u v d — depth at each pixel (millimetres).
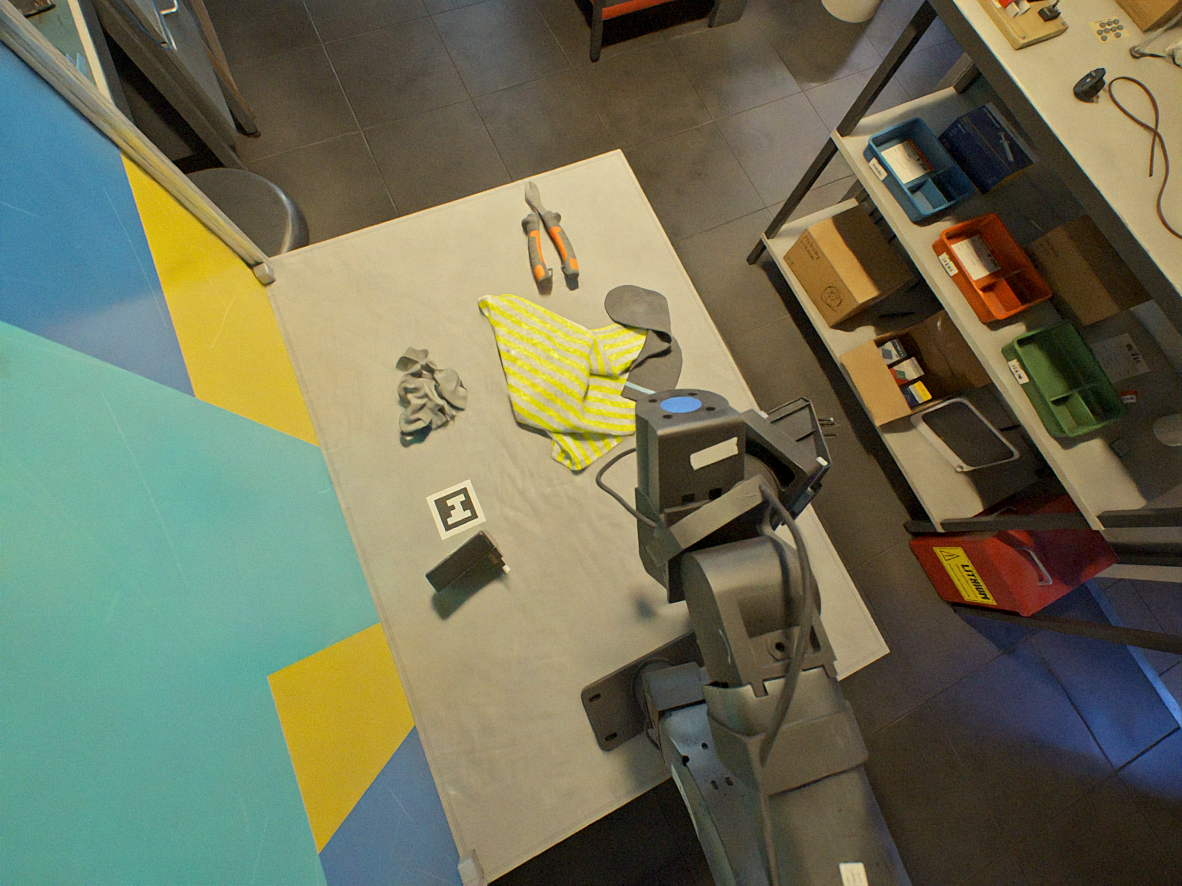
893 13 2037
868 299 1350
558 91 1796
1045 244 1061
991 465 1424
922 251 1096
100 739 215
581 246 688
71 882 185
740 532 272
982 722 1395
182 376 382
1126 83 806
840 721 201
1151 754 1415
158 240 431
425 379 598
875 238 1397
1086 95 780
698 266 1672
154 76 1006
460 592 566
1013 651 1451
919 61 1985
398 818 421
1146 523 903
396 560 568
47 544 228
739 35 1936
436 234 673
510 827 515
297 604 405
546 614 568
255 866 265
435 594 563
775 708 203
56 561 228
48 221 314
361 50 1763
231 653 311
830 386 1606
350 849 345
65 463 254
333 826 337
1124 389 1055
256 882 261
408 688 538
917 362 1449
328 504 546
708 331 674
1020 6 802
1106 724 1424
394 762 453
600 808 526
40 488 235
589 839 1244
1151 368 1073
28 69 359
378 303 642
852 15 1979
